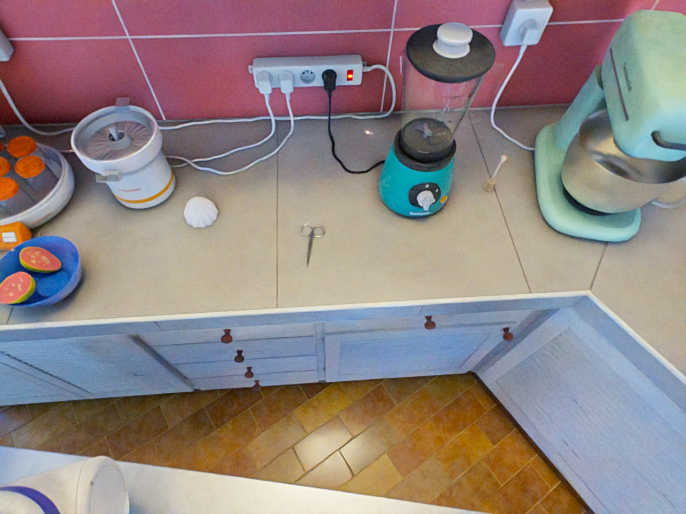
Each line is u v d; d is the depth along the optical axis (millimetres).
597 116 888
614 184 802
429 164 841
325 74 984
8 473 827
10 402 1522
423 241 937
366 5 906
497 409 1652
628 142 755
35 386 1395
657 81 711
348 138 1105
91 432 1598
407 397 1673
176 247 924
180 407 1646
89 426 1609
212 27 924
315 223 961
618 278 892
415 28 959
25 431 1600
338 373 1522
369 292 870
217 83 1044
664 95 694
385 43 983
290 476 1525
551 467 1533
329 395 1674
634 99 743
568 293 872
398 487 1509
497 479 1527
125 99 907
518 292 873
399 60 1024
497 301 875
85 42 936
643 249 930
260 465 1542
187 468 1536
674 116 689
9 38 921
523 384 1384
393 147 887
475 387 1695
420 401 1664
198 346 1165
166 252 917
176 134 1108
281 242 933
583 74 1098
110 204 985
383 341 1247
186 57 980
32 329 835
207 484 817
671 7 962
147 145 840
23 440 1584
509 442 1590
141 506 798
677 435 943
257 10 900
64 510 548
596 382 1077
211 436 1592
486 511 1474
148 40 941
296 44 970
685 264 911
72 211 973
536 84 1114
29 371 1239
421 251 923
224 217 968
